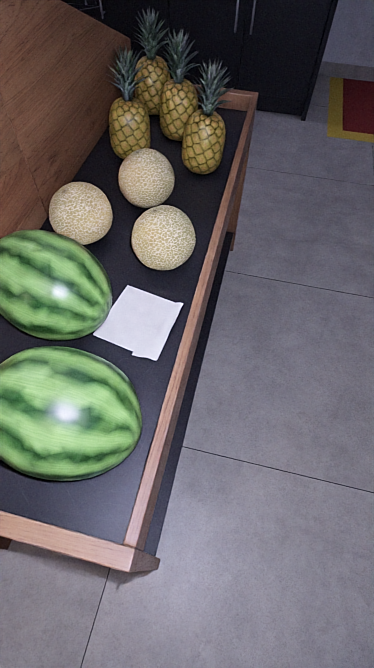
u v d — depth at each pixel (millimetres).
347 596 1065
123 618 1031
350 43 2676
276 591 1069
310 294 1673
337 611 1046
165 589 1069
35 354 524
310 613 1042
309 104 2404
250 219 1945
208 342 1528
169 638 1009
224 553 1119
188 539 1138
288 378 1442
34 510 581
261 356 1494
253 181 2124
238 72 2349
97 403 501
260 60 2268
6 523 527
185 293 823
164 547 1126
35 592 1061
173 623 1027
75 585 1071
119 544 515
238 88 2425
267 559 1112
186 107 1055
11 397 480
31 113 815
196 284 838
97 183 1035
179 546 1128
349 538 1145
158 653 992
